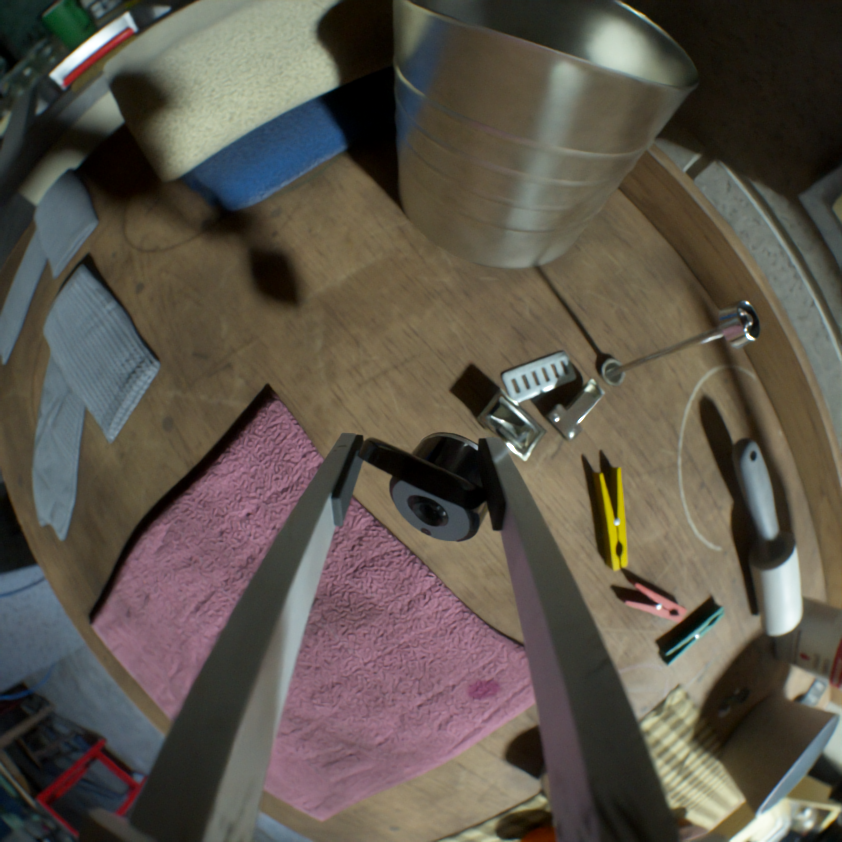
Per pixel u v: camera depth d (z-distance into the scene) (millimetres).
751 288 194
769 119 90
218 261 234
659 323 240
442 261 237
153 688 205
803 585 230
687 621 226
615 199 246
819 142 67
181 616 213
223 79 120
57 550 215
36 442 213
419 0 99
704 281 237
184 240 235
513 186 151
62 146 263
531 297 237
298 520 64
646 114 89
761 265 185
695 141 159
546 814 205
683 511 231
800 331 182
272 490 220
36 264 223
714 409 237
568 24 115
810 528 234
